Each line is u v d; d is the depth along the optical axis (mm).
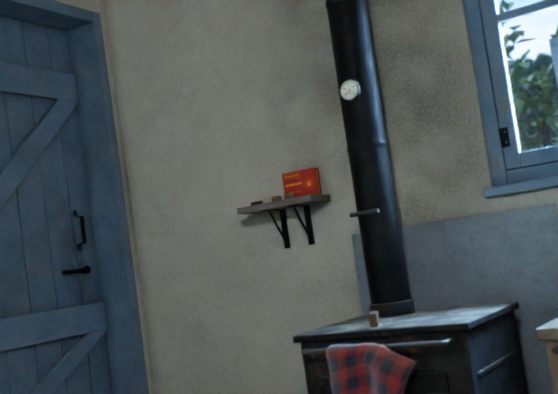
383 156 2372
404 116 2607
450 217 2529
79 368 3074
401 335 2011
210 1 3017
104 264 3213
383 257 2338
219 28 2997
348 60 2387
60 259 3080
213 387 3030
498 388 2056
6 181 2899
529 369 2377
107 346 3208
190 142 3076
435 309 2373
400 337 2012
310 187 2744
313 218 2792
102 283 3219
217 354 3019
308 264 2804
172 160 3124
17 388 2825
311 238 2791
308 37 2795
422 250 2548
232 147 2972
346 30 2390
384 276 2334
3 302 2832
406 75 2602
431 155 2560
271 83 2878
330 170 2754
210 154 3026
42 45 3184
